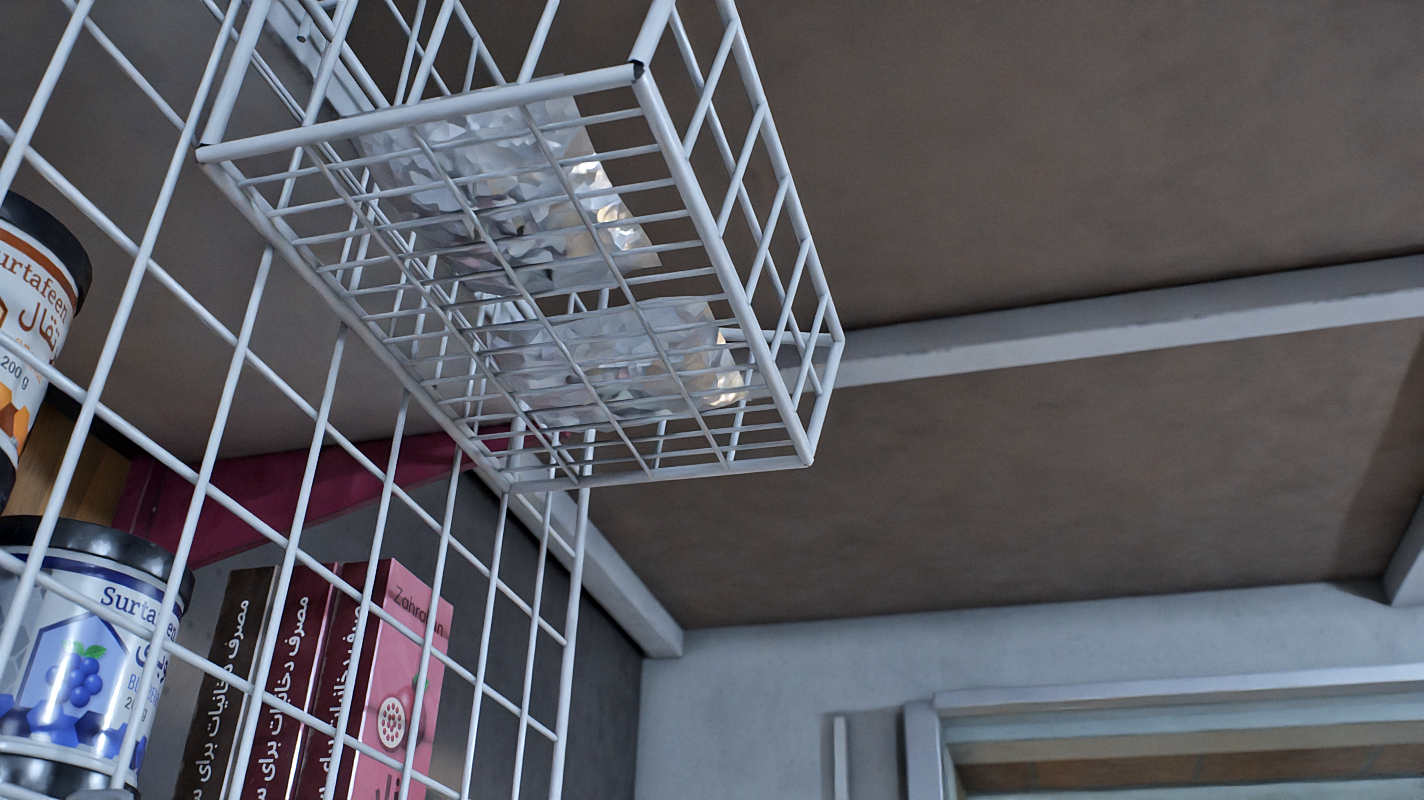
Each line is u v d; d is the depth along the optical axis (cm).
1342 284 92.3
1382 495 126.9
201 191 52.9
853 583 151.9
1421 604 142.3
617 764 153.5
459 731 113.8
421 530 111.4
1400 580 137.9
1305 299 92.5
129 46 45.7
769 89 79.7
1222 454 120.3
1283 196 87.0
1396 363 105.3
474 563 53.6
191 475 35.9
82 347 64.3
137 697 32.3
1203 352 104.8
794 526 138.0
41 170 31.6
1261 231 90.5
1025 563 145.0
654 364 47.5
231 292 59.5
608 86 33.6
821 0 73.2
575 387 48.3
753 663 163.2
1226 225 90.0
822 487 129.3
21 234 36.8
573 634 62.9
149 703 39.8
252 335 62.8
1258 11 72.7
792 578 151.2
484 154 37.7
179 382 67.2
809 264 50.3
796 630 163.9
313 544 94.3
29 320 36.5
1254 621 147.4
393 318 47.7
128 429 33.5
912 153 84.5
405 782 45.0
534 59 34.9
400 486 69.7
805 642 162.7
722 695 162.0
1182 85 78.1
